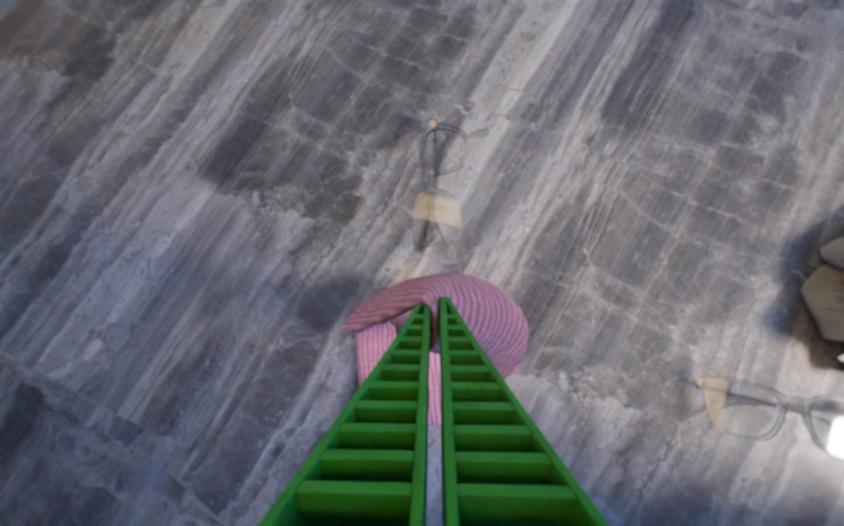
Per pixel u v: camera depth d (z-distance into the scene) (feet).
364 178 1.387
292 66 1.504
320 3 1.553
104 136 1.505
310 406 1.244
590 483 1.140
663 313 1.219
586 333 1.225
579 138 1.356
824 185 1.261
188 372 1.295
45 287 1.396
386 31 1.503
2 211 1.472
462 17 1.490
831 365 1.154
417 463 0.271
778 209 1.256
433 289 0.539
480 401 0.354
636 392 1.180
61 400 1.309
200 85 1.518
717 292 1.220
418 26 1.497
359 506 0.256
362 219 1.357
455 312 0.486
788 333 1.180
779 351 1.172
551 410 1.187
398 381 0.358
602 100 1.378
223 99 1.497
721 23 1.403
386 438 0.303
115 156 1.483
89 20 1.624
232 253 1.368
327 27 1.527
